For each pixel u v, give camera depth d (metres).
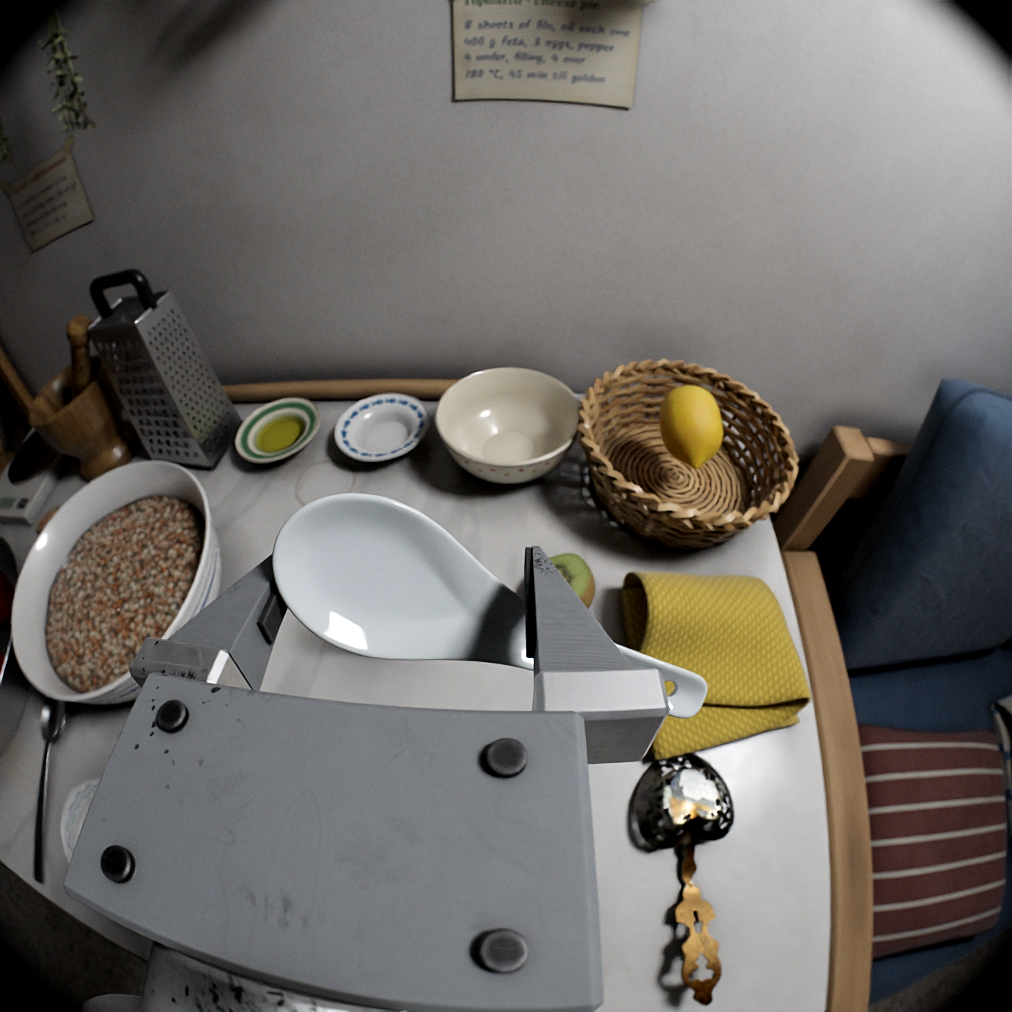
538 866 0.052
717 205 0.371
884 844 0.440
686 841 0.267
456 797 0.060
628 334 0.502
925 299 0.392
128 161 0.321
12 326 0.464
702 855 0.269
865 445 0.520
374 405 0.524
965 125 0.219
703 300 0.457
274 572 0.116
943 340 0.426
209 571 0.329
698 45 0.252
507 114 0.325
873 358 0.473
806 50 0.229
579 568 0.374
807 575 0.643
